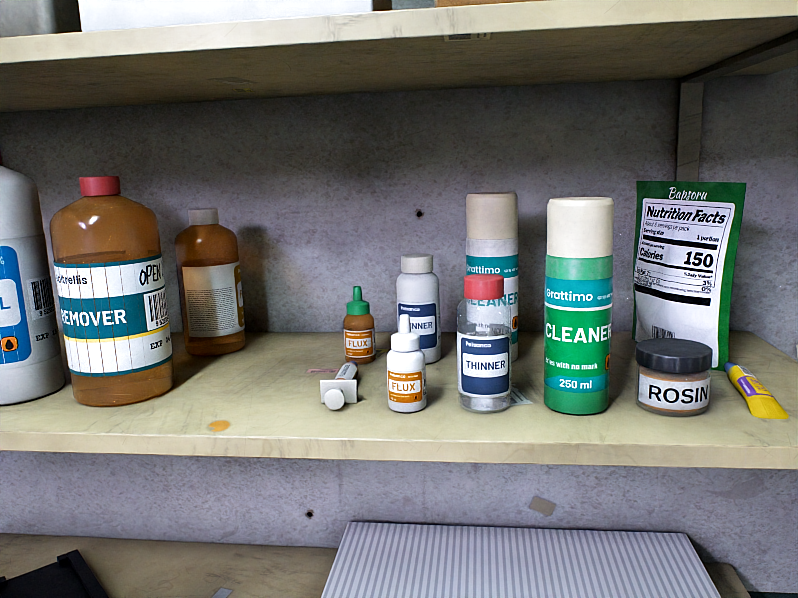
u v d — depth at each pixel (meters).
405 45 0.453
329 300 0.805
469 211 0.637
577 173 0.737
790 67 0.638
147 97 0.708
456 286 0.781
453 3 0.449
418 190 0.763
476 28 0.420
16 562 0.863
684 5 0.402
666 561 0.745
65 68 0.495
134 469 0.890
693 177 0.715
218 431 0.513
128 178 0.804
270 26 0.436
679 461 0.463
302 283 0.805
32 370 0.592
